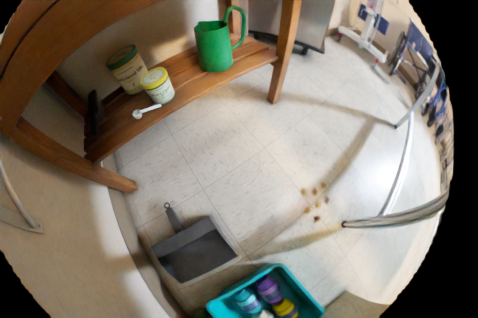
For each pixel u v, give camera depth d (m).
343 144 0.546
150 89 0.358
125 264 0.318
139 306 0.215
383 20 0.414
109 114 0.448
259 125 0.651
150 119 0.402
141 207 0.546
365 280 0.218
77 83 0.405
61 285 0.080
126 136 0.388
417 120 0.466
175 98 0.426
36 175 0.189
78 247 0.209
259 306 0.277
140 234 0.492
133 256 0.374
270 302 0.279
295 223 0.446
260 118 0.667
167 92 0.393
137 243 0.446
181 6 0.422
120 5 0.132
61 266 0.121
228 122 0.679
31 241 0.084
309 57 0.864
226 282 0.380
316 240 0.398
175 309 0.301
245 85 0.778
